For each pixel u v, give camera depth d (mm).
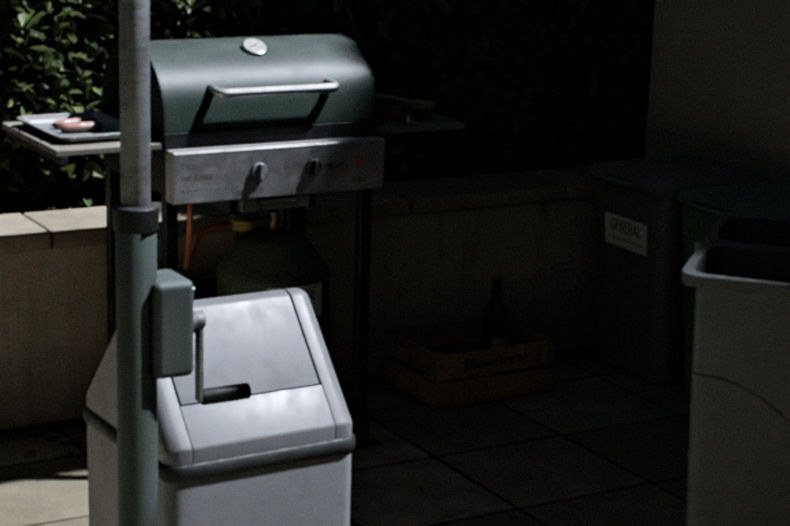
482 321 5614
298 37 4735
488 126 5988
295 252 4774
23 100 5350
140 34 2577
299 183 4559
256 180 4498
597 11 6290
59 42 5179
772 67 5608
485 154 5981
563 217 5729
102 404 3176
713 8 5821
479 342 5683
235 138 4500
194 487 2989
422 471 4752
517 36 5956
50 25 5337
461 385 5267
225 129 4485
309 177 4569
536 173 5854
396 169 5899
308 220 5243
